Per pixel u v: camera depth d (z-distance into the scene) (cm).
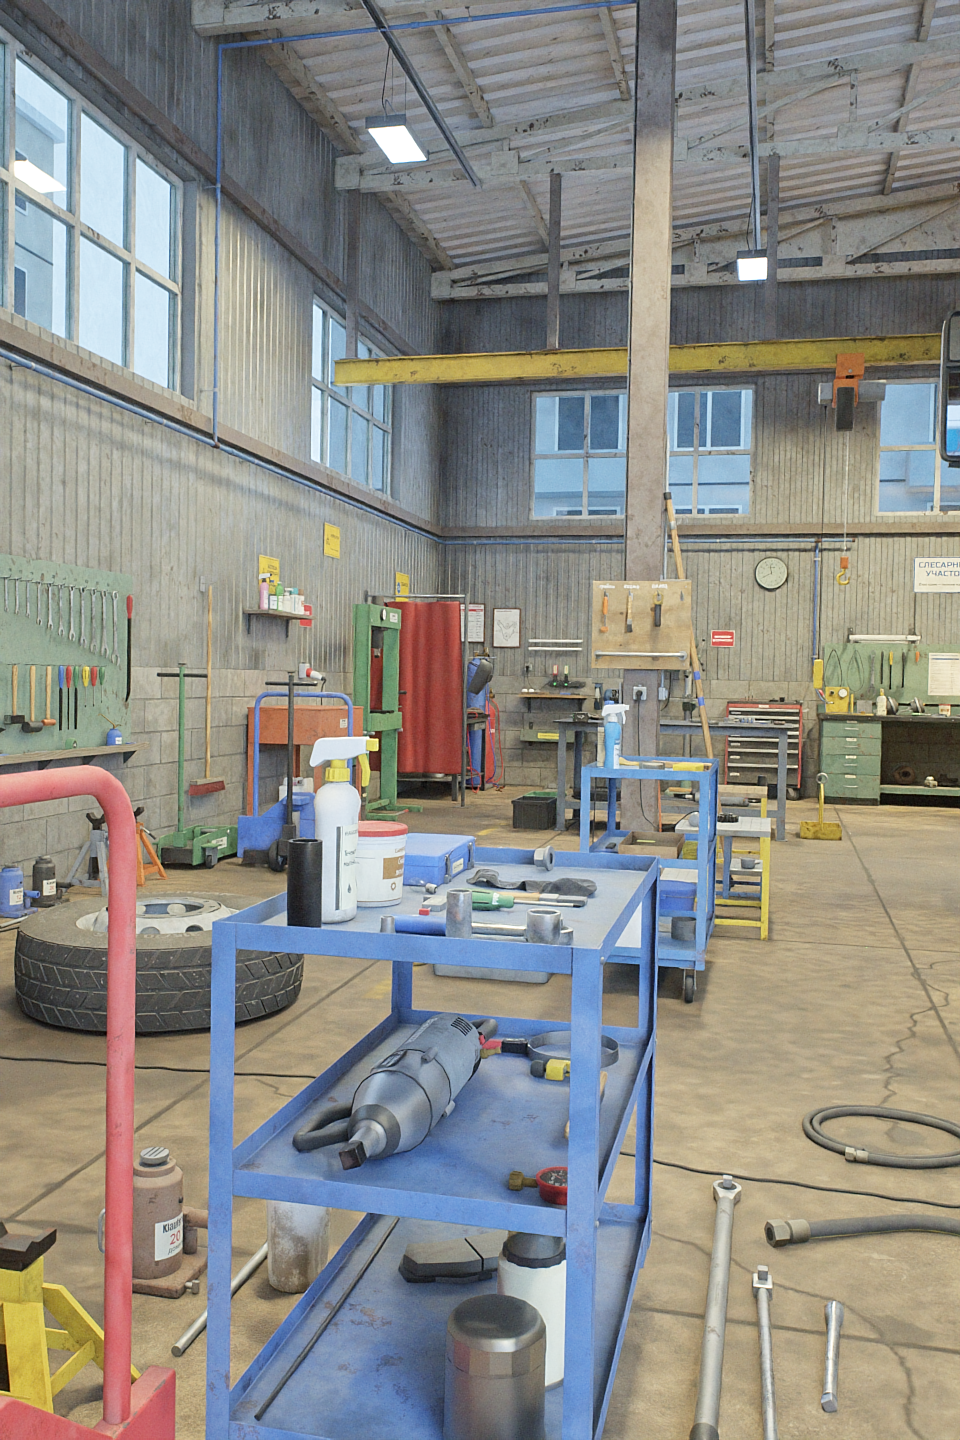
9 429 590.4
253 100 849.9
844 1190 278.9
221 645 821.5
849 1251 250.2
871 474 1233.4
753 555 1262.6
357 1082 199.3
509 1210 147.6
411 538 1242.6
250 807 855.9
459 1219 149.1
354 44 864.8
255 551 871.8
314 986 454.5
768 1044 392.6
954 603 1217.3
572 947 144.9
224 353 814.3
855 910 629.7
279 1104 329.2
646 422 694.7
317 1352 178.7
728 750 1220.5
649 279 692.3
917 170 1159.9
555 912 152.7
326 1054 373.4
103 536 673.9
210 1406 157.2
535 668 1318.4
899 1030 411.7
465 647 1086.8
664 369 691.7
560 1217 146.1
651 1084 222.9
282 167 899.9
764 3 852.8
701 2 842.6
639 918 445.1
